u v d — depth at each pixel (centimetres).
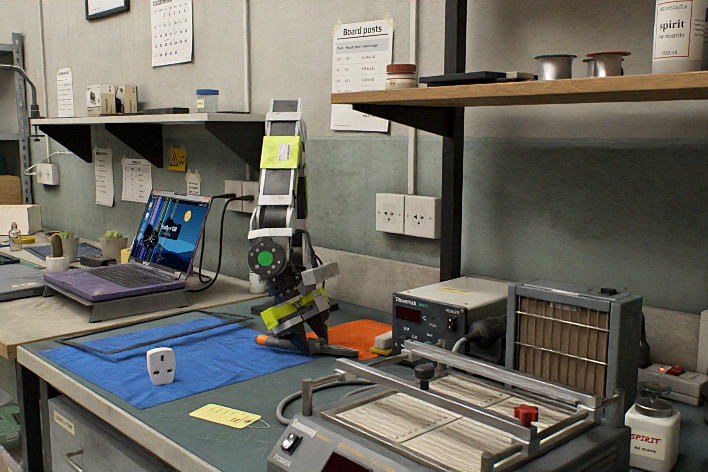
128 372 116.4
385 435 75.1
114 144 253.2
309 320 130.7
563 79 86.1
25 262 224.7
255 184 188.2
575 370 93.0
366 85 158.0
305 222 147.7
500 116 133.8
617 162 118.0
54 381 118.7
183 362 121.5
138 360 122.5
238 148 178.7
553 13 123.8
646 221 115.5
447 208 135.4
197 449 88.4
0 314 161.5
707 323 105.9
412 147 149.3
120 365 119.8
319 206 174.7
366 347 130.3
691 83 75.3
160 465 103.4
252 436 92.2
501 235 136.4
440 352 87.8
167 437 92.3
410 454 70.1
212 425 95.7
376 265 157.6
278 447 79.5
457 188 134.8
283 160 132.8
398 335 119.5
